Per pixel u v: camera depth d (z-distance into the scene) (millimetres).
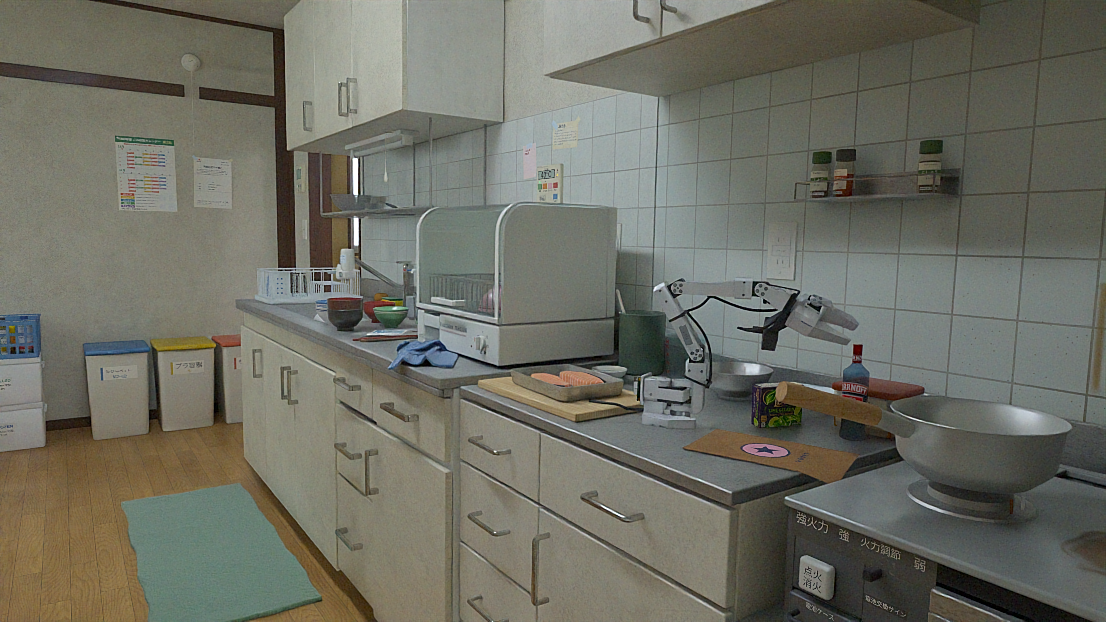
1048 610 641
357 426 1969
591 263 1711
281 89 4470
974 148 1154
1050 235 1071
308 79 2931
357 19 2435
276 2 3922
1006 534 762
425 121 2375
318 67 2814
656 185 1771
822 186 1324
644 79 1558
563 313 1677
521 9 2246
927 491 880
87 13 3872
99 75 3919
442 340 1814
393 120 2366
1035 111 1080
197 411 4050
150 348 4197
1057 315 1068
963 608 687
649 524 1026
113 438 3827
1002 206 1123
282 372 2501
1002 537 754
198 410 4053
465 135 2577
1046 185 1072
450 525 1529
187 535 2594
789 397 796
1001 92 1117
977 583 691
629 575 1068
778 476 958
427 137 2754
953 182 1180
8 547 2490
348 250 2686
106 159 3984
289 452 2584
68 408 3992
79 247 3951
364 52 2394
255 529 2651
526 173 2251
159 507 2850
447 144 2699
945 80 1187
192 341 4103
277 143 4486
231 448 3686
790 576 872
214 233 4336
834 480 963
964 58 1161
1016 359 1116
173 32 4112
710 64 1416
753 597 940
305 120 2897
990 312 1145
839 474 981
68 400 3988
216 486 3127
